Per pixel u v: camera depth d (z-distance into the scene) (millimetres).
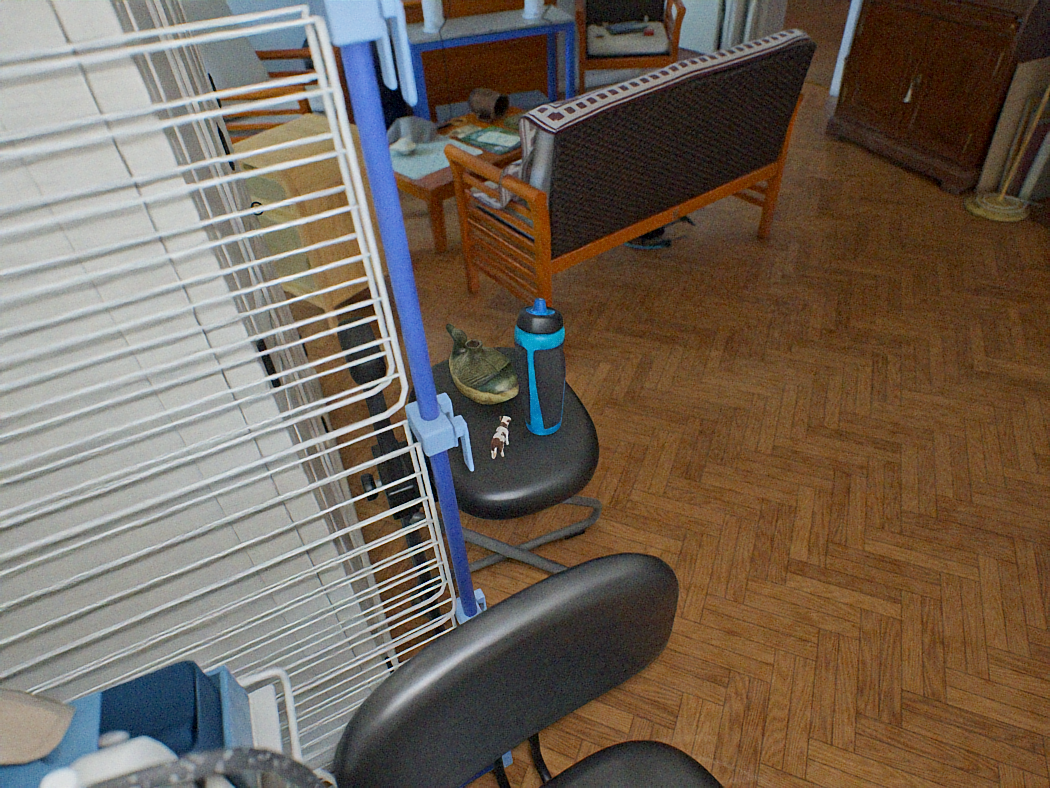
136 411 719
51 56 507
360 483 1956
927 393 2113
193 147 778
